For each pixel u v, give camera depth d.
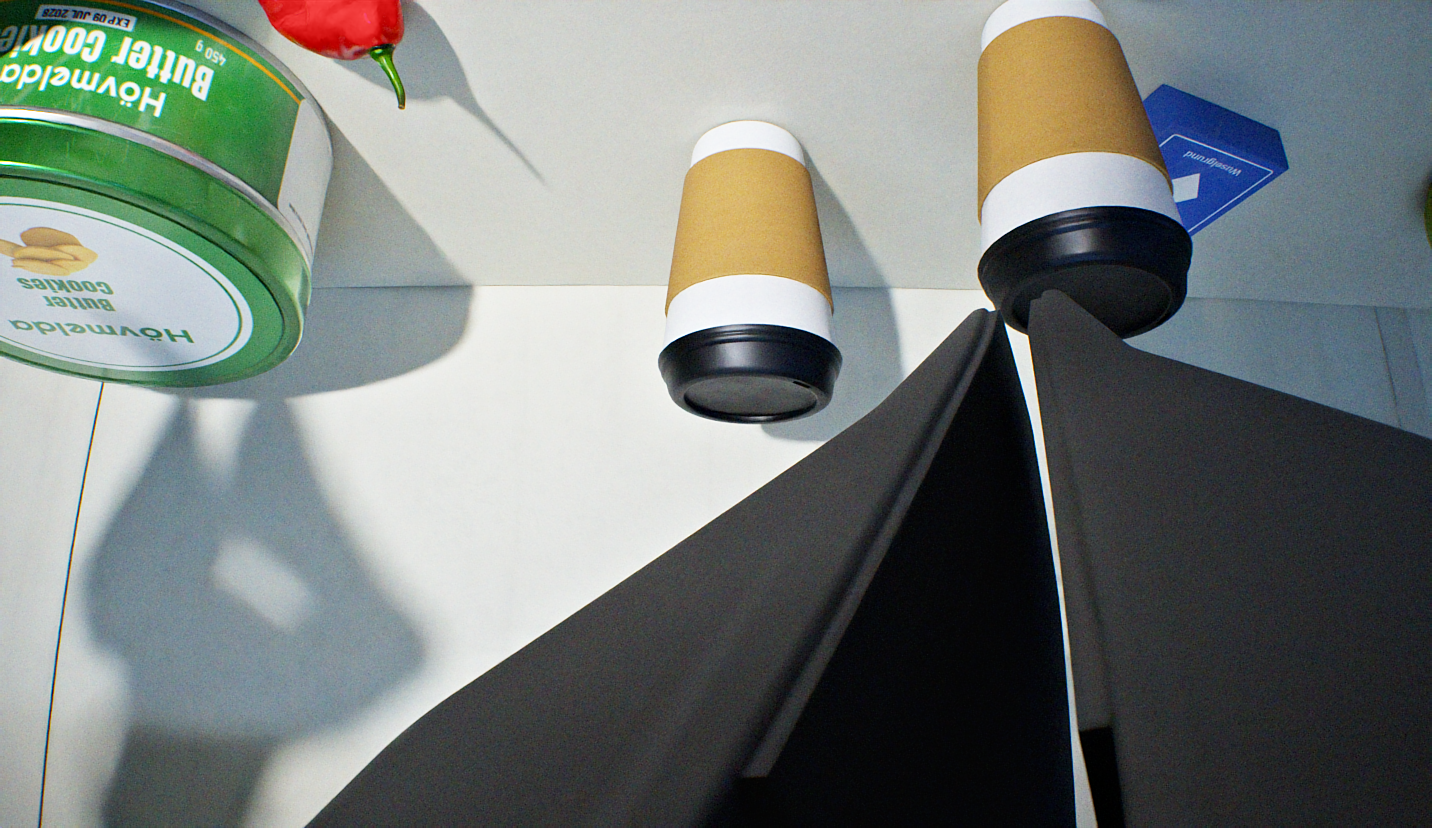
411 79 0.377
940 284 0.525
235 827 0.442
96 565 0.485
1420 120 0.370
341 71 0.371
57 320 0.388
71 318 0.386
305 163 0.381
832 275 0.519
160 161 0.312
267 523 0.493
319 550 0.488
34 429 0.511
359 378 0.519
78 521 0.493
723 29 0.354
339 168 0.431
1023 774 0.063
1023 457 0.084
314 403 0.514
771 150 0.392
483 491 0.498
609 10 0.345
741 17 0.348
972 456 0.067
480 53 0.365
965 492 0.063
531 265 0.513
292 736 0.458
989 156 0.315
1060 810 0.072
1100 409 0.054
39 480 0.501
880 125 0.404
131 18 0.316
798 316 0.364
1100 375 0.060
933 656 0.051
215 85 0.335
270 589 0.482
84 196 0.304
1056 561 0.484
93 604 0.478
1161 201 0.289
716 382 0.373
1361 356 0.520
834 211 0.464
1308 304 0.531
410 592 0.481
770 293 0.364
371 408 0.513
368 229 0.479
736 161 0.389
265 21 0.342
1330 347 0.522
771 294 0.364
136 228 0.324
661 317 0.529
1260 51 0.345
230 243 0.335
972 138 0.409
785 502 0.058
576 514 0.494
